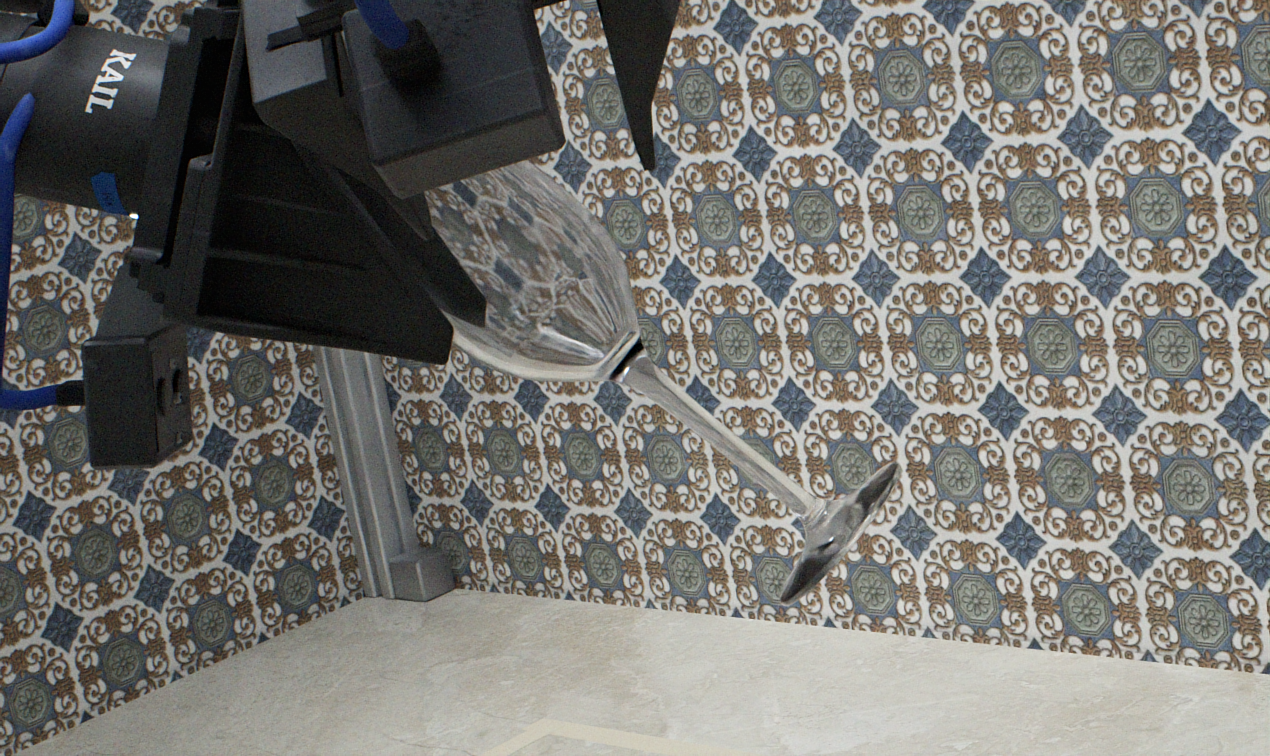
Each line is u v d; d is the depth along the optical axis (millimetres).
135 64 654
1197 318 1062
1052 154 1072
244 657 1356
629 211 1234
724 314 1223
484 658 1291
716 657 1240
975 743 1076
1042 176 1079
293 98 548
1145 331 1080
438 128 499
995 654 1189
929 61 1090
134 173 657
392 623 1381
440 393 1376
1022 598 1182
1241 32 993
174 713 1270
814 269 1177
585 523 1345
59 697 1262
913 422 1179
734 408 1244
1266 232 1025
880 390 1183
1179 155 1034
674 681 1211
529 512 1369
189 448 1319
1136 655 1155
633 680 1221
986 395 1146
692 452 1274
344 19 503
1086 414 1117
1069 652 1178
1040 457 1142
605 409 1300
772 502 1254
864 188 1140
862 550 1230
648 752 1116
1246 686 1103
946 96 1092
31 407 706
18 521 1226
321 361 1384
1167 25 1012
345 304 670
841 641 1239
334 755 1169
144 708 1287
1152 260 1064
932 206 1121
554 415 1326
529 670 1260
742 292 1210
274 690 1286
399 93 500
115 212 675
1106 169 1059
